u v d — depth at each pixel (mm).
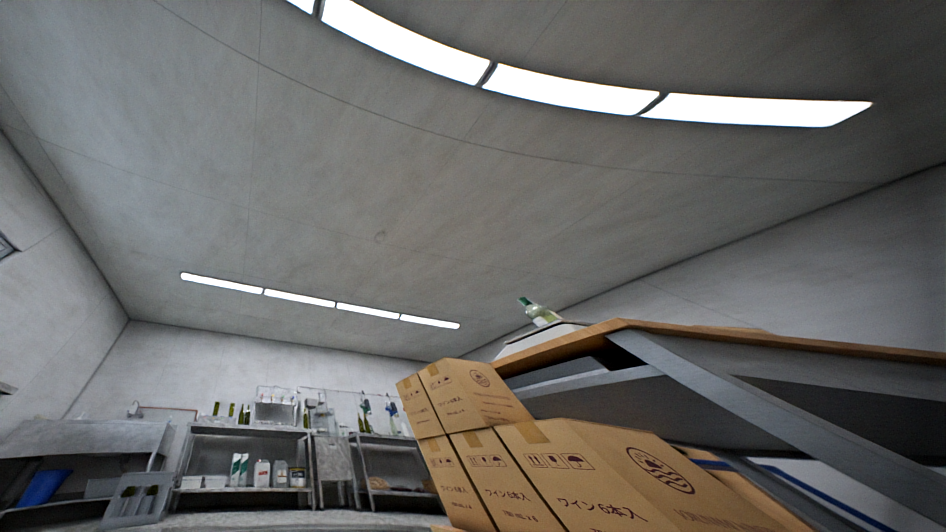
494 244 2770
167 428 2625
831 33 1907
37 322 2405
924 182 2570
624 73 1853
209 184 2217
